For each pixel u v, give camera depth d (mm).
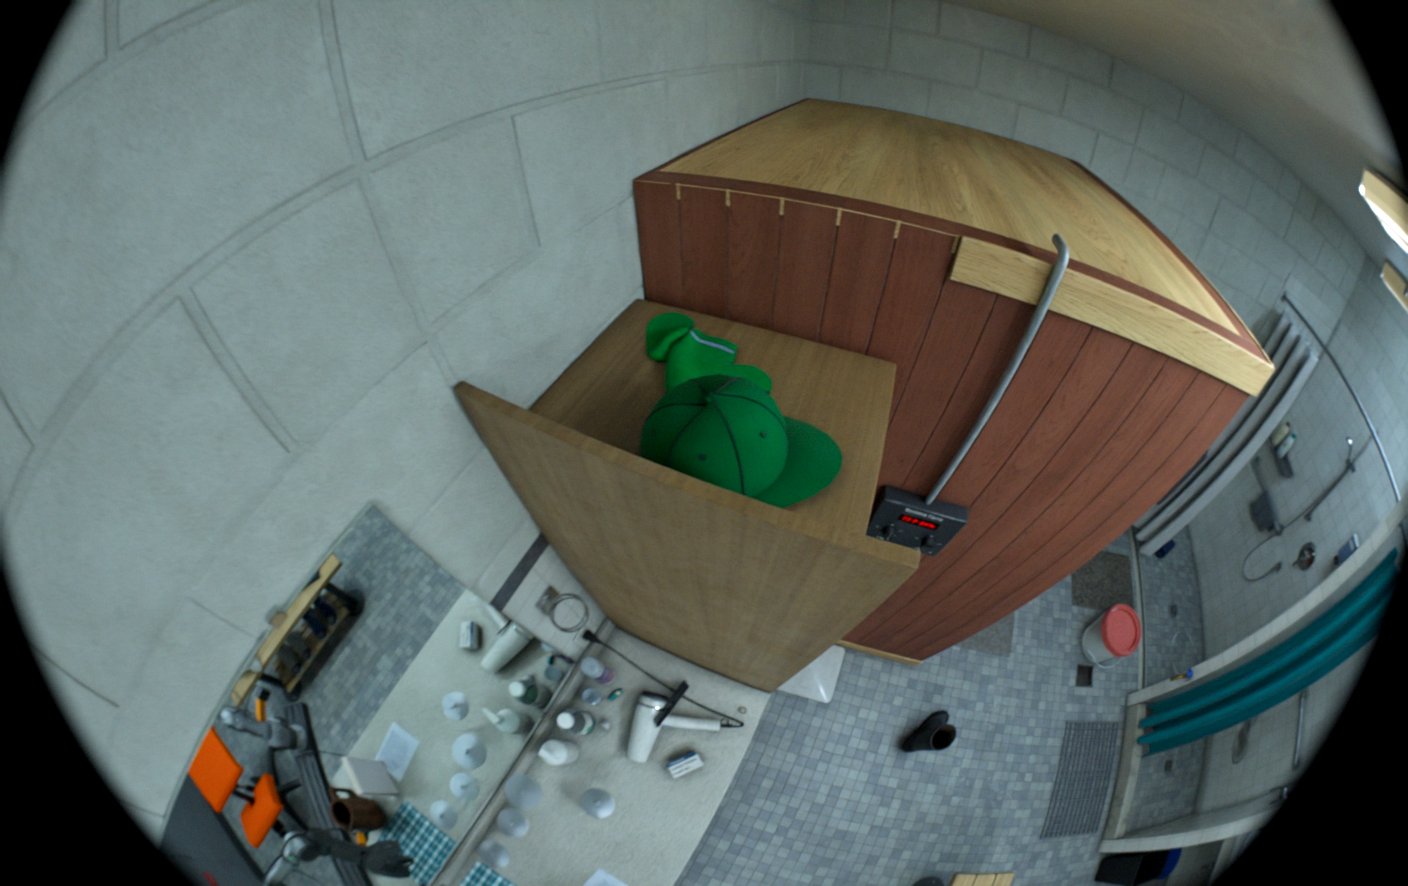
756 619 559
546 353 651
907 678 1637
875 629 1540
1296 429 867
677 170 756
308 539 314
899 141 1037
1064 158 1290
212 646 178
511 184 486
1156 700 974
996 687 1495
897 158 874
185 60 97
